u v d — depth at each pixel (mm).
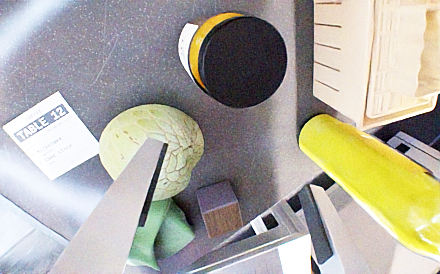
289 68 328
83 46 258
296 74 334
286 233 581
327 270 80
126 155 227
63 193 316
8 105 259
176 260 413
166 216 346
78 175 312
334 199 1559
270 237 581
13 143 276
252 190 393
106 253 55
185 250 408
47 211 320
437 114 1788
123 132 232
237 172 372
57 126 281
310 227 94
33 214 316
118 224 62
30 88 259
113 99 287
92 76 272
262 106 340
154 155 87
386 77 252
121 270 53
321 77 322
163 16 267
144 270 405
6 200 297
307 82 343
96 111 288
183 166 244
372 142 277
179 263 417
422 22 204
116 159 233
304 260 601
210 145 343
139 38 269
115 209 65
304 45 320
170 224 352
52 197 314
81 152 300
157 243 375
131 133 230
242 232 1715
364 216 1374
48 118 275
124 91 287
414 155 1440
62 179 309
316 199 99
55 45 250
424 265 1027
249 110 337
